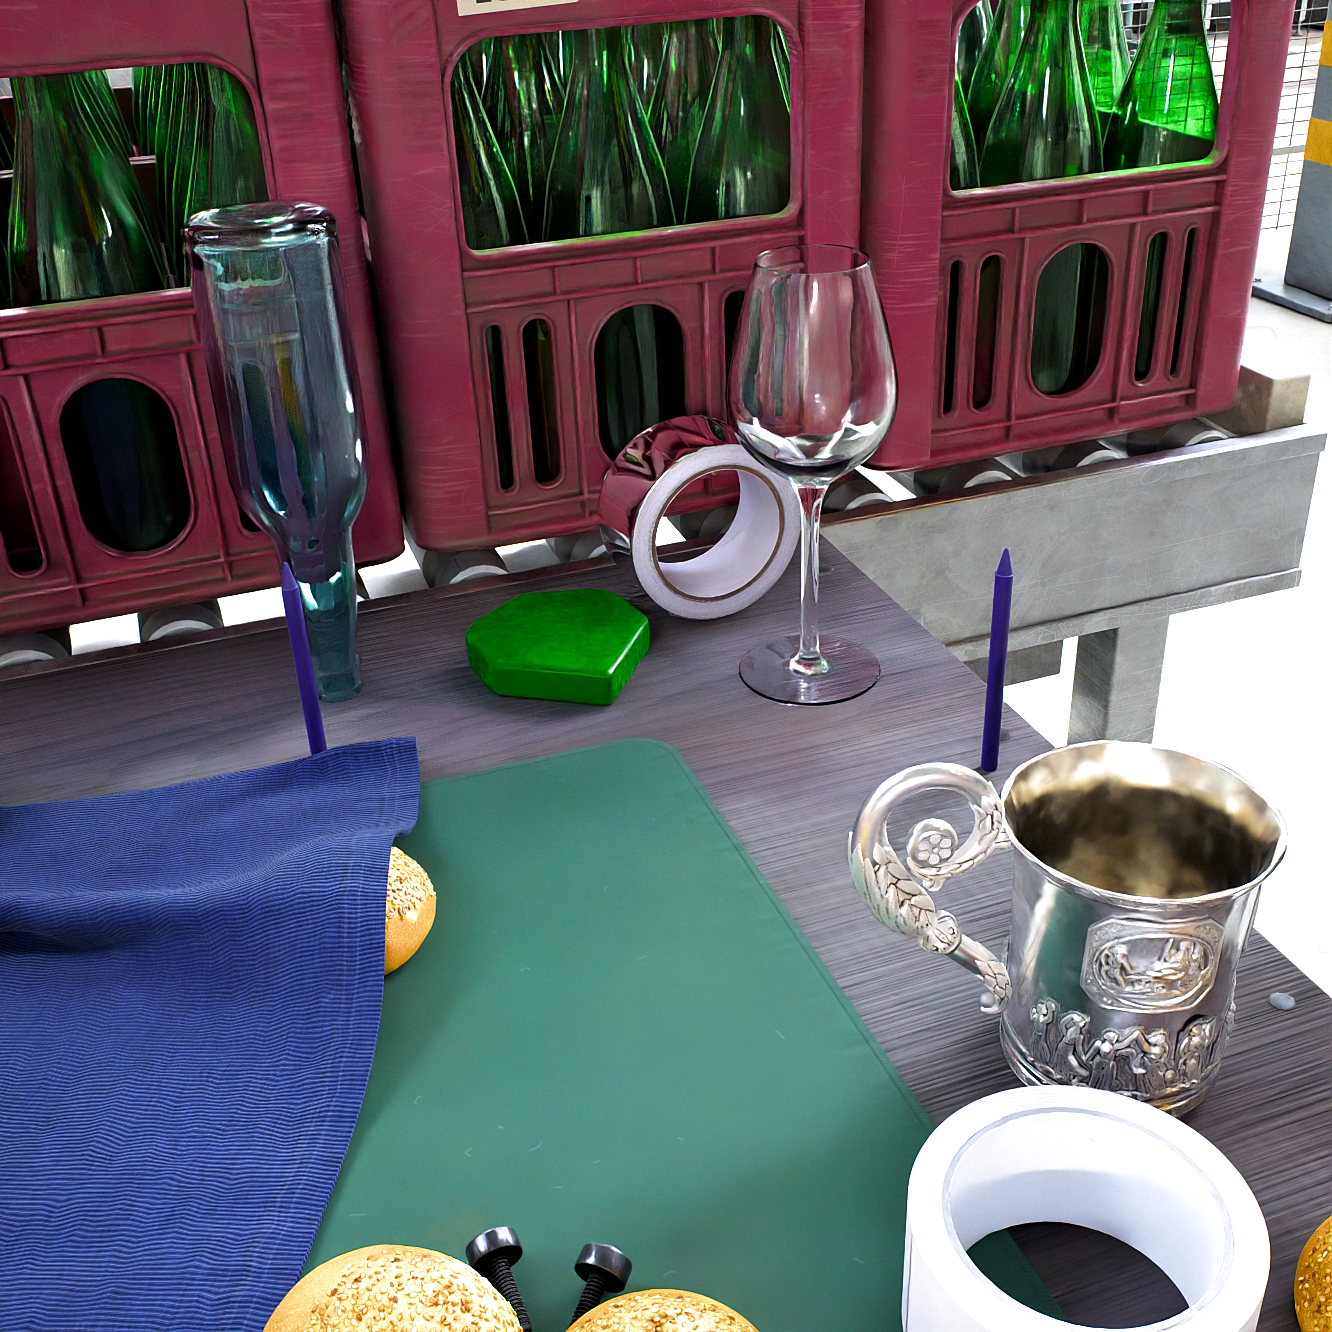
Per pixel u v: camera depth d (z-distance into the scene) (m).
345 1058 0.555
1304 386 1.095
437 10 0.800
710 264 0.918
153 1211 0.505
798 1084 0.548
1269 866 0.488
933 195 0.936
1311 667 2.064
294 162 0.800
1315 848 1.715
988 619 1.070
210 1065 0.563
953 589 1.047
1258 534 1.122
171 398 0.845
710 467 0.823
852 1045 0.564
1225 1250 0.421
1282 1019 0.573
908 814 0.697
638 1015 0.582
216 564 0.890
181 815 0.710
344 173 0.816
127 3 0.750
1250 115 0.988
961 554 1.036
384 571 1.634
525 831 0.690
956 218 0.961
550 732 0.770
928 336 0.981
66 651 0.901
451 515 0.923
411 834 0.691
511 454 0.933
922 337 0.980
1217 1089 0.544
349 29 0.793
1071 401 1.056
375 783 0.722
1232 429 1.136
